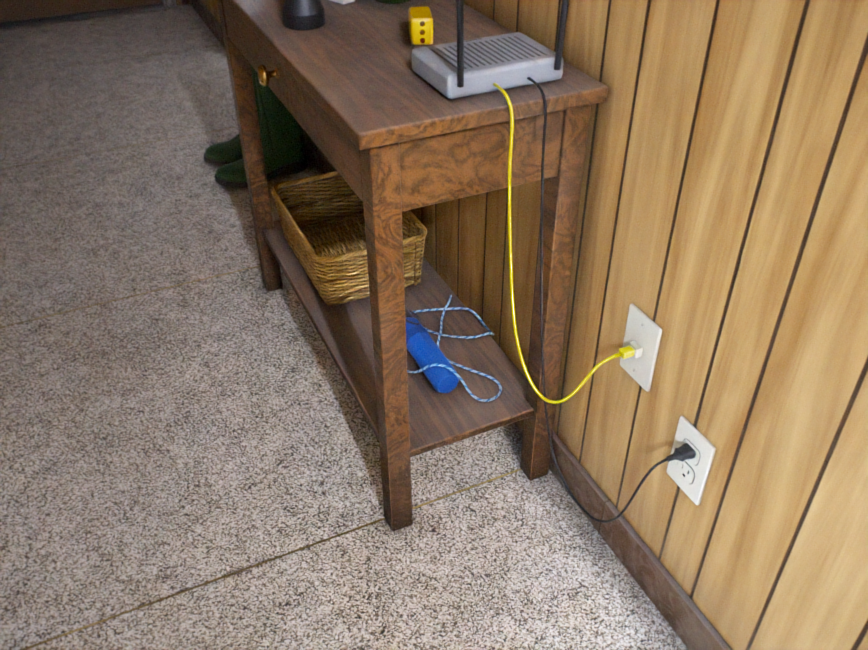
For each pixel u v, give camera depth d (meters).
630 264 1.129
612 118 1.079
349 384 1.469
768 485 0.983
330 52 1.162
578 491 1.441
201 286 2.034
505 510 1.455
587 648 1.239
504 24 1.275
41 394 1.713
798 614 0.995
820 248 0.815
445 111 0.986
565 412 1.433
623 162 1.082
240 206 2.365
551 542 1.398
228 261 2.127
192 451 1.577
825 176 0.787
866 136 0.734
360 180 1.050
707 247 0.972
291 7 1.229
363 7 1.340
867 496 0.844
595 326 1.261
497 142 1.055
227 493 1.491
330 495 1.486
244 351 1.824
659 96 0.980
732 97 0.871
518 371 1.489
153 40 3.586
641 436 1.221
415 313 1.571
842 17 0.724
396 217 1.047
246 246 2.186
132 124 2.847
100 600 1.312
